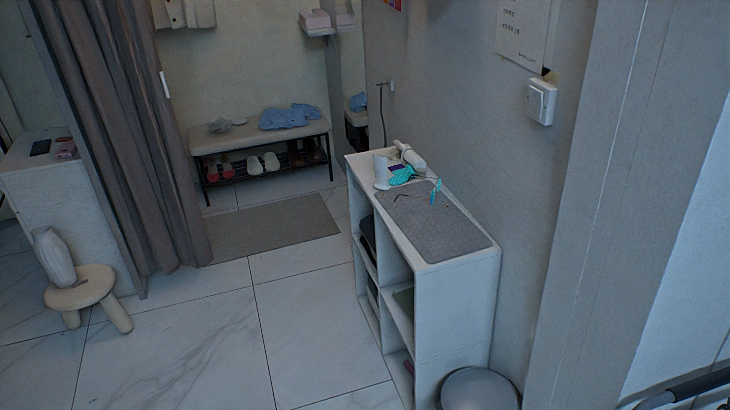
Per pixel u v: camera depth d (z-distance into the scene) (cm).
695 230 82.9
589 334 111.3
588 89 95.2
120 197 227.8
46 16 181.4
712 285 93.7
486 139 146.2
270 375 214.4
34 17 181.6
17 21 275.8
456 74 155.9
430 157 191.7
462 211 168.3
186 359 224.0
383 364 216.1
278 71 333.9
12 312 255.4
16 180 213.6
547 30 109.2
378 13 214.1
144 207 232.0
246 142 313.6
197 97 326.6
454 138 167.2
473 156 156.6
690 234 83.1
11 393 213.4
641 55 81.7
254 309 248.2
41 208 223.0
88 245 238.9
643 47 81.0
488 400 154.6
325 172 360.2
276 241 293.2
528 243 135.9
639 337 96.1
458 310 158.8
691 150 76.4
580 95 103.6
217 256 284.2
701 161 75.1
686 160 77.6
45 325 246.4
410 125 205.5
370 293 235.6
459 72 153.6
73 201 225.8
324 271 269.4
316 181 350.2
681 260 86.2
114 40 194.1
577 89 104.1
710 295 95.4
